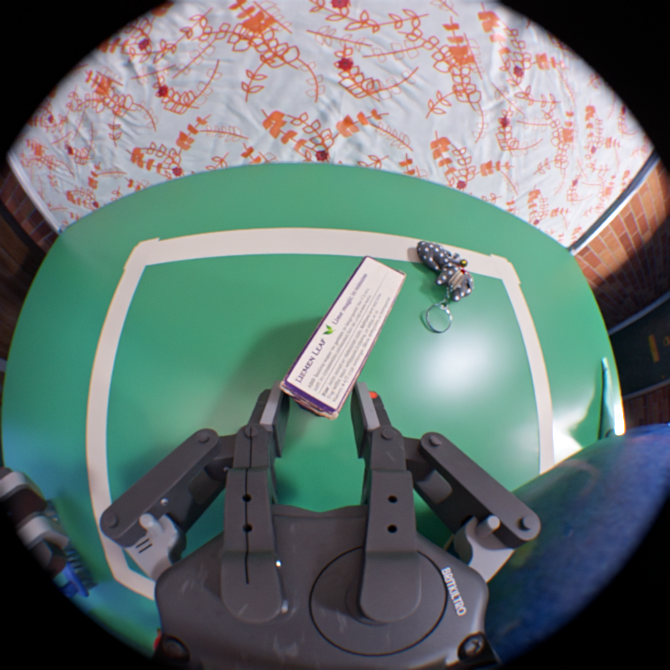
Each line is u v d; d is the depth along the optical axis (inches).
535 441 5.89
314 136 9.45
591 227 9.91
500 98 4.44
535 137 5.72
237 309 6.85
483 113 6.01
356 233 8.74
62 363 4.79
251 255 7.77
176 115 5.83
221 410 5.60
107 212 8.99
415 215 9.93
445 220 10.22
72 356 5.08
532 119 4.58
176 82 3.67
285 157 10.75
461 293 7.22
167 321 6.40
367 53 4.08
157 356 5.89
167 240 7.86
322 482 5.14
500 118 5.80
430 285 8.08
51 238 10.77
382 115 7.92
